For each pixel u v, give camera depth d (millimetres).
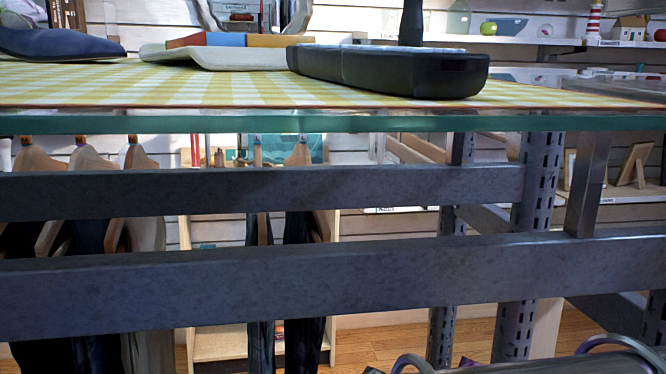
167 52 483
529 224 707
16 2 511
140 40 1919
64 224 720
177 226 2162
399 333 2465
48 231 658
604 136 403
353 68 301
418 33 586
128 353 787
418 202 674
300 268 381
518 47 2235
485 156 2361
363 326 2495
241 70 454
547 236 431
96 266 351
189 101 235
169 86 303
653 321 487
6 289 341
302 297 388
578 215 425
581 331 2530
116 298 359
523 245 416
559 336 2480
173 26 1939
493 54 2221
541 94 324
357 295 398
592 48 2308
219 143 2094
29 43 495
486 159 2366
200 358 2050
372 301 402
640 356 150
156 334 848
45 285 346
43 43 493
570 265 431
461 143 664
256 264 373
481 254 410
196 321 376
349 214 2321
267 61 466
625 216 2628
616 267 442
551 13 2219
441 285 411
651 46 2096
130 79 339
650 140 2520
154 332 841
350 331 2469
